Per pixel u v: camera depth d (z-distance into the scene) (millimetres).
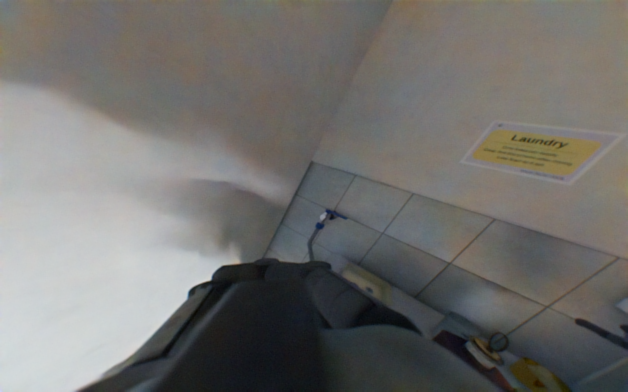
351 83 556
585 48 325
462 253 430
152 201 298
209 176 356
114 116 210
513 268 386
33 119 170
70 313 299
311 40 358
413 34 463
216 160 347
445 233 446
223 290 76
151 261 364
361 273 444
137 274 356
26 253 218
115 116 210
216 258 537
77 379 391
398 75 486
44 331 284
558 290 354
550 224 357
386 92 504
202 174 341
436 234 456
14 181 182
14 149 172
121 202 265
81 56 171
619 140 310
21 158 177
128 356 480
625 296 314
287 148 498
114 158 231
